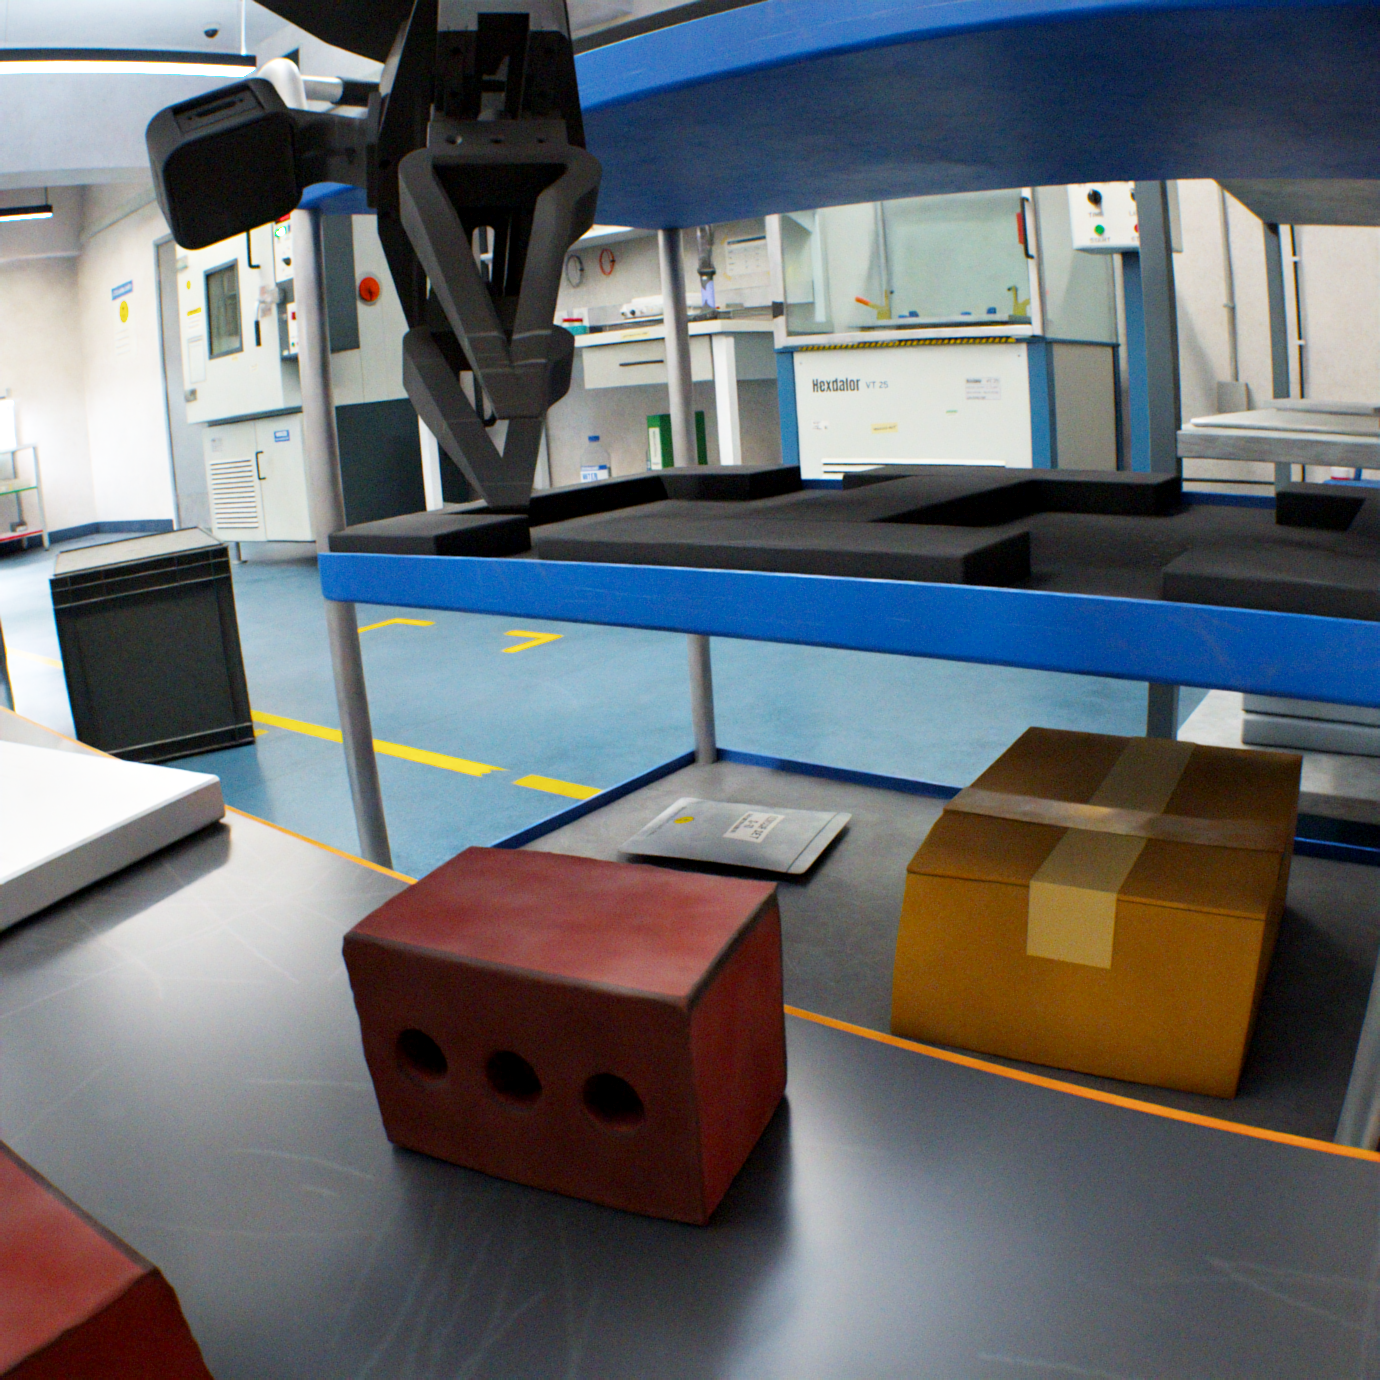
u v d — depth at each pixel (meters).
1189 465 3.489
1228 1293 0.162
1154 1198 0.191
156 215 7.021
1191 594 0.530
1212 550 0.580
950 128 0.756
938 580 0.617
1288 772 0.847
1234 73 0.543
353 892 0.362
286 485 4.836
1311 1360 0.141
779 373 3.441
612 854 1.172
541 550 0.796
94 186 7.581
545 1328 0.176
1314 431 1.219
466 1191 0.214
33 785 0.428
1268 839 0.728
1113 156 0.834
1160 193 1.174
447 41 0.261
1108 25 0.482
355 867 0.382
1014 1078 0.239
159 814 0.400
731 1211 0.205
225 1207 0.206
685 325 1.296
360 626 3.511
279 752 2.261
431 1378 0.163
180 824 0.410
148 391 7.527
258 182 0.328
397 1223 0.204
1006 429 3.048
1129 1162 0.203
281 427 4.767
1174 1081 0.686
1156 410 1.255
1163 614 0.536
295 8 0.353
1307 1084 0.662
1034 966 0.731
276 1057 0.265
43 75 4.959
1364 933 0.840
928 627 0.621
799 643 0.678
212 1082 0.253
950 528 0.702
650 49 0.630
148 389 7.521
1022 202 2.760
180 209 0.317
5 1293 0.111
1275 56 0.496
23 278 7.610
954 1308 0.172
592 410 5.004
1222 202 3.148
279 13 0.354
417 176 0.273
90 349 8.056
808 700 2.367
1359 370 3.036
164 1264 0.187
